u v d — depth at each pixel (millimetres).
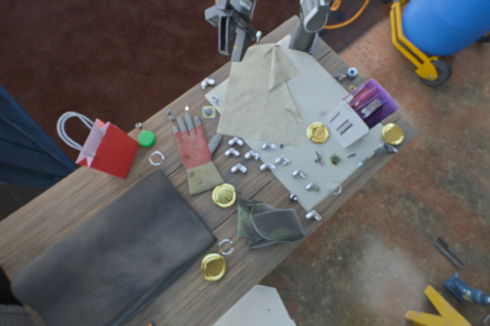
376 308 1348
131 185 679
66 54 1683
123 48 1706
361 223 1455
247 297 1099
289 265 1390
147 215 629
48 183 1088
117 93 1624
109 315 588
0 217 755
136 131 717
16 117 1352
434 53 1600
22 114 1451
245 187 685
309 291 1360
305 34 725
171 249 626
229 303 615
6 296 1194
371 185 1510
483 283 1393
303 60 785
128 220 617
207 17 576
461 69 1718
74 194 670
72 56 1681
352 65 1709
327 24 1786
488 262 1420
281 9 1815
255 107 741
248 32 571
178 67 1681
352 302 1352
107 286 602
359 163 695
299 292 1358
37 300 576
